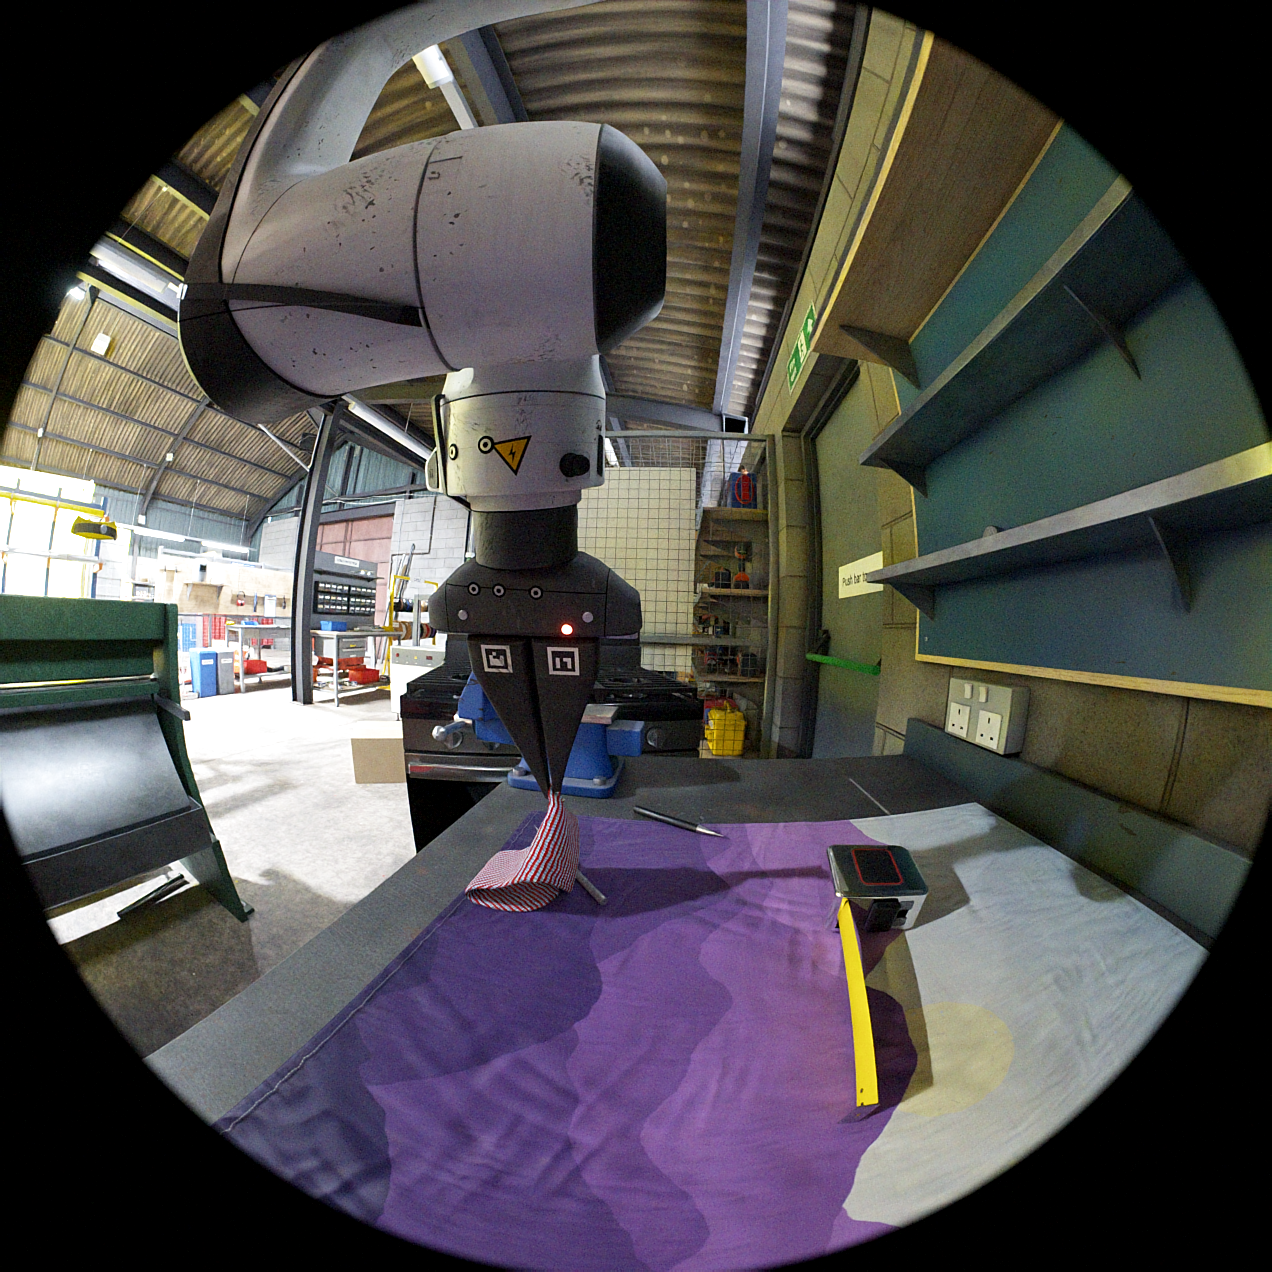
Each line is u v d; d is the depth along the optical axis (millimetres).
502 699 251
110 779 362
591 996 176
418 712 864
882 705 802
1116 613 206
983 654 448
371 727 2427
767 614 2057
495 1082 99
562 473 177
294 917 846
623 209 67
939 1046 88
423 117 624
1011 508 376
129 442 3342
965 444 458
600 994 178
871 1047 95
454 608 222
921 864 289
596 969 201
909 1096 63
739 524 2077
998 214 179
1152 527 124
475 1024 138
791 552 1725
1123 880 117
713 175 1130
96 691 379
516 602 219
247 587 4164
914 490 637
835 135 578
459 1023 135
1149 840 104
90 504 824
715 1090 102
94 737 354
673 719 1033
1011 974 113
